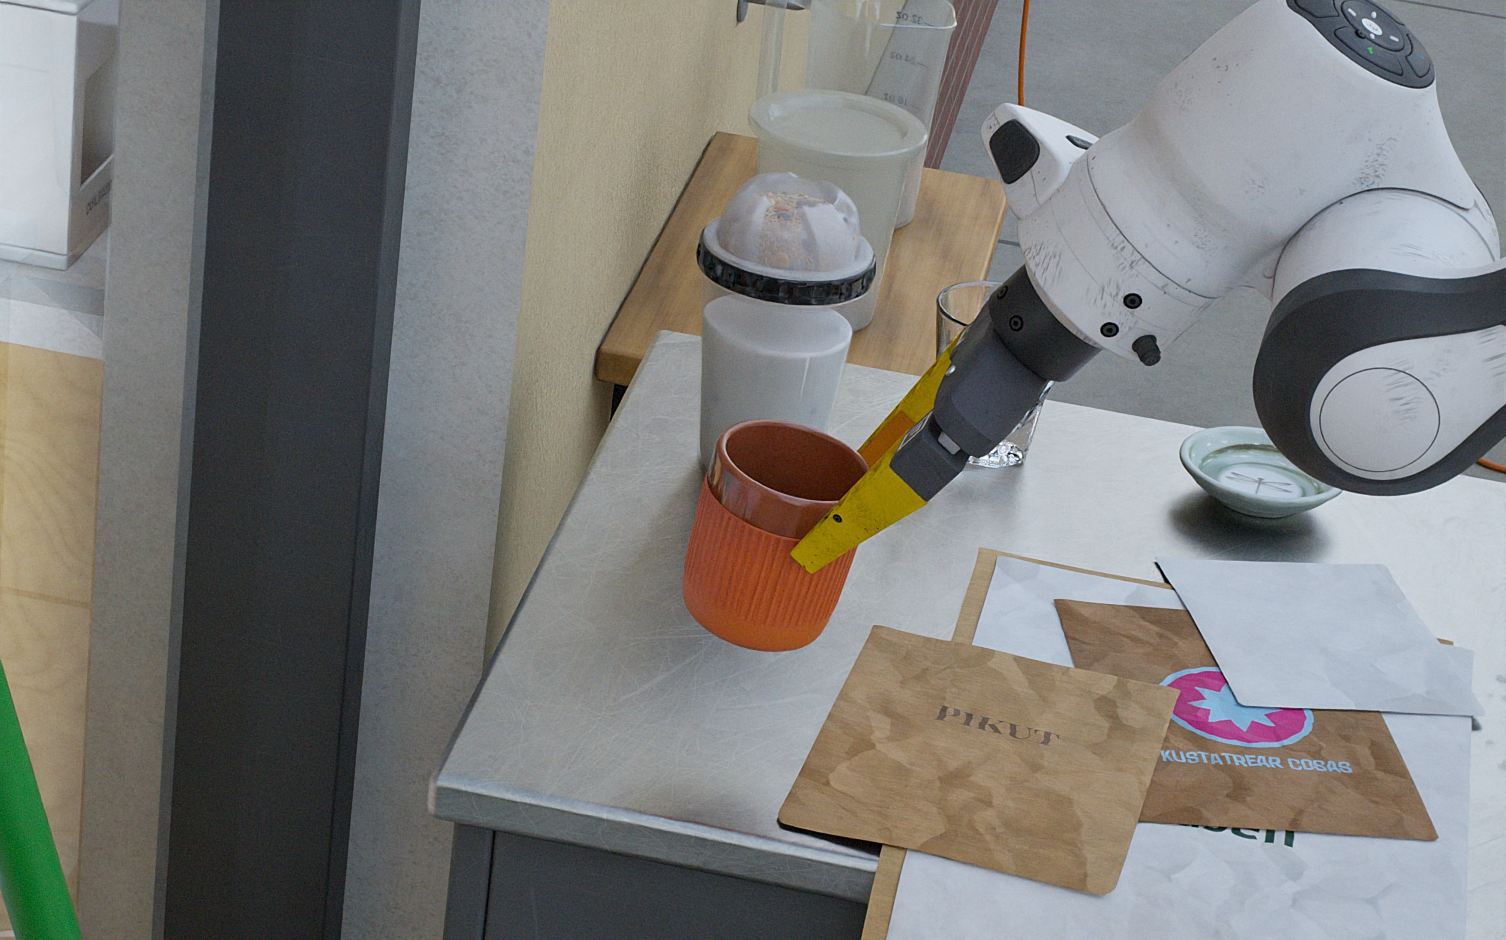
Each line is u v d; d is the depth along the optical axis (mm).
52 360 2261
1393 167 1495
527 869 1667
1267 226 1497
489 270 2062
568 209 2178
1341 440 1439
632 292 2485
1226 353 4763
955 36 5084
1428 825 1703
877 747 1712
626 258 2460
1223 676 1817
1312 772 1738
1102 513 1985
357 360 2044
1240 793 1711
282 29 1969
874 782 1682
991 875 1619
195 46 2036
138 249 2095
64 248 2289
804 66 3398
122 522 2173
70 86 2241
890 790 1676
